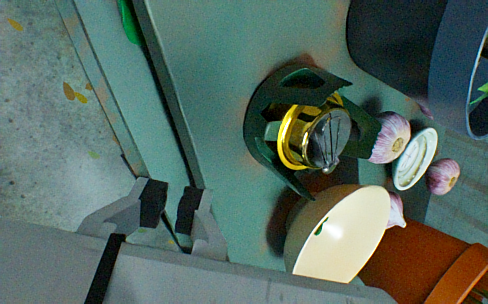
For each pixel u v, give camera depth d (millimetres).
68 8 755
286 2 251
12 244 107
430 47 223
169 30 208
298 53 280
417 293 425
